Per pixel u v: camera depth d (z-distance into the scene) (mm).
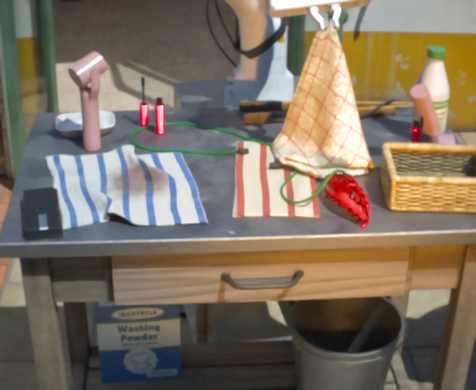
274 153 1732
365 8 3545
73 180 1614
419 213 1548
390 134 1837
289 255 1520
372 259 1538
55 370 1619
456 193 1532
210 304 2196
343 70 1596
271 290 1554
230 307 2689
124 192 1601
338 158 1646
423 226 1509
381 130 1854
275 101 1919
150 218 1520
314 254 1523
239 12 2010
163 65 4504
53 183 1627
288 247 1486
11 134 3154
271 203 1569
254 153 1744
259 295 1557
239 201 1573
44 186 1620
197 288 1540
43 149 1757
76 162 1703
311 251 1520
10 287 2759
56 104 3608
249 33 2036
